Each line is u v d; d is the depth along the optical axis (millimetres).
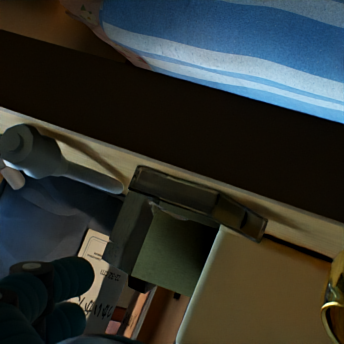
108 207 510
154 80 210
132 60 1267
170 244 428
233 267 358
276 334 346
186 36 982
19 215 511
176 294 479
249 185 191
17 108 227
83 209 504
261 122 194
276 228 317
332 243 286
